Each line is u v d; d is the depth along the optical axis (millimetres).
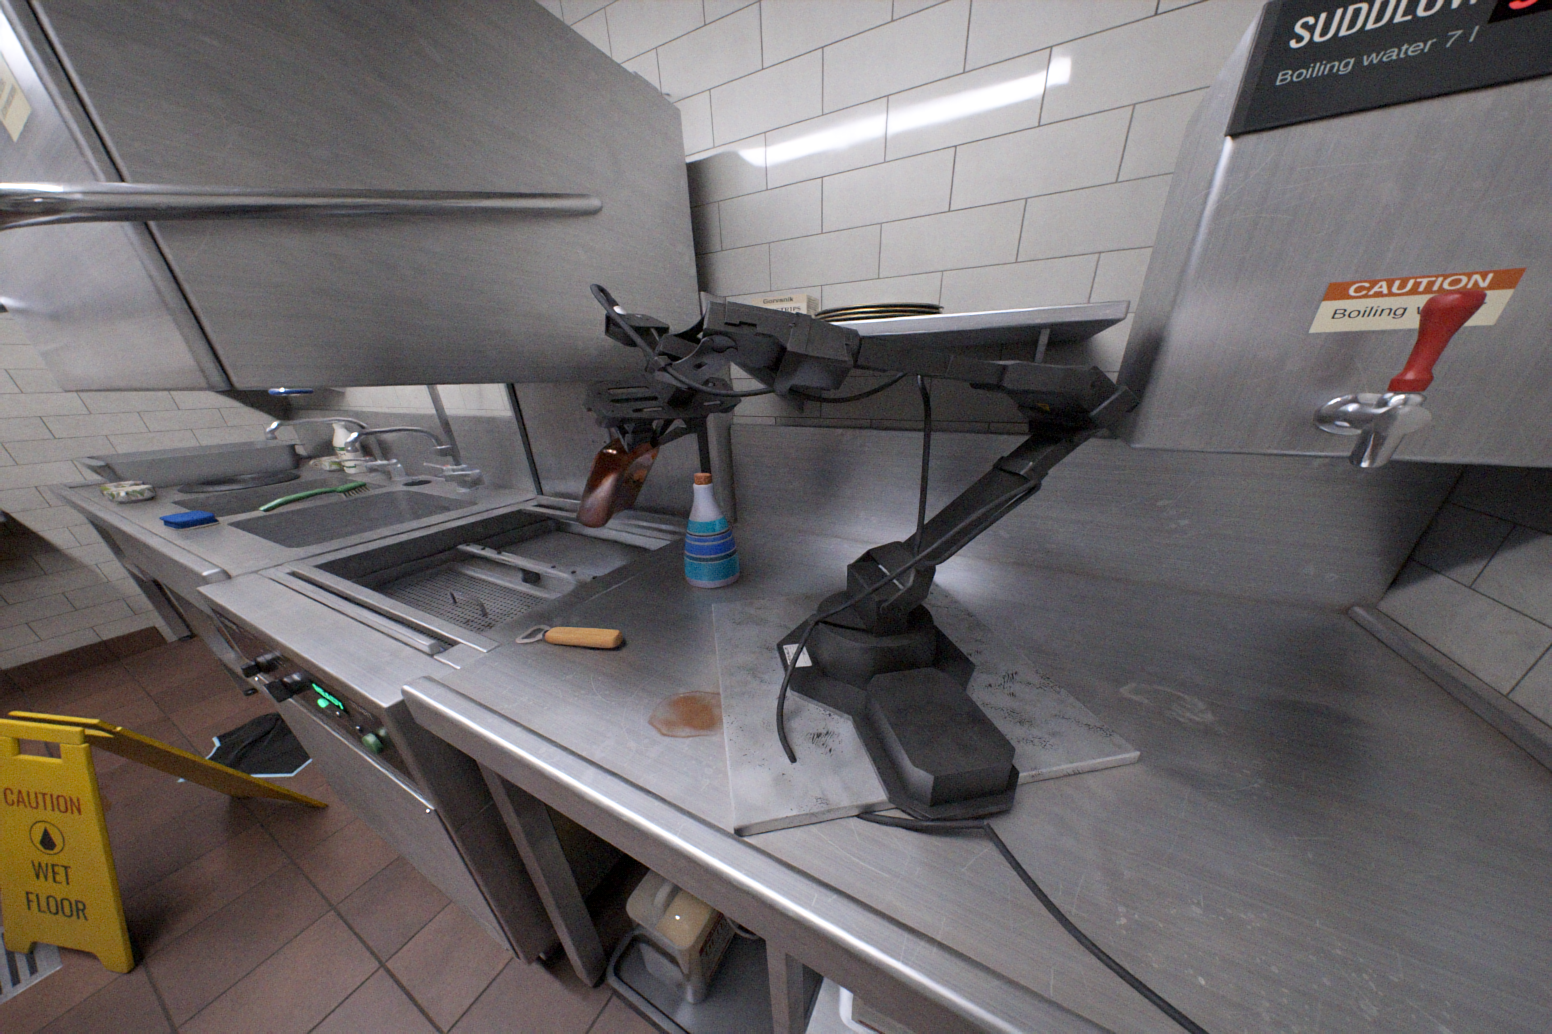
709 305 336
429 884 932
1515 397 352
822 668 479
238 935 853
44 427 1526
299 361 379
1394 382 343
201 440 1826
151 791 1162
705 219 827
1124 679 490
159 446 1738
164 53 300
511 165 498
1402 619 552
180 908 899
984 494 437
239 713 1433
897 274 719
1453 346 356
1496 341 346
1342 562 587
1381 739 405
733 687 470
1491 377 353
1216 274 400
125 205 275
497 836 624
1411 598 545
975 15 567
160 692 1540
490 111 472
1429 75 313
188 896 920
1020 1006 227
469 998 759
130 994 773
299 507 1254
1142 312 534
